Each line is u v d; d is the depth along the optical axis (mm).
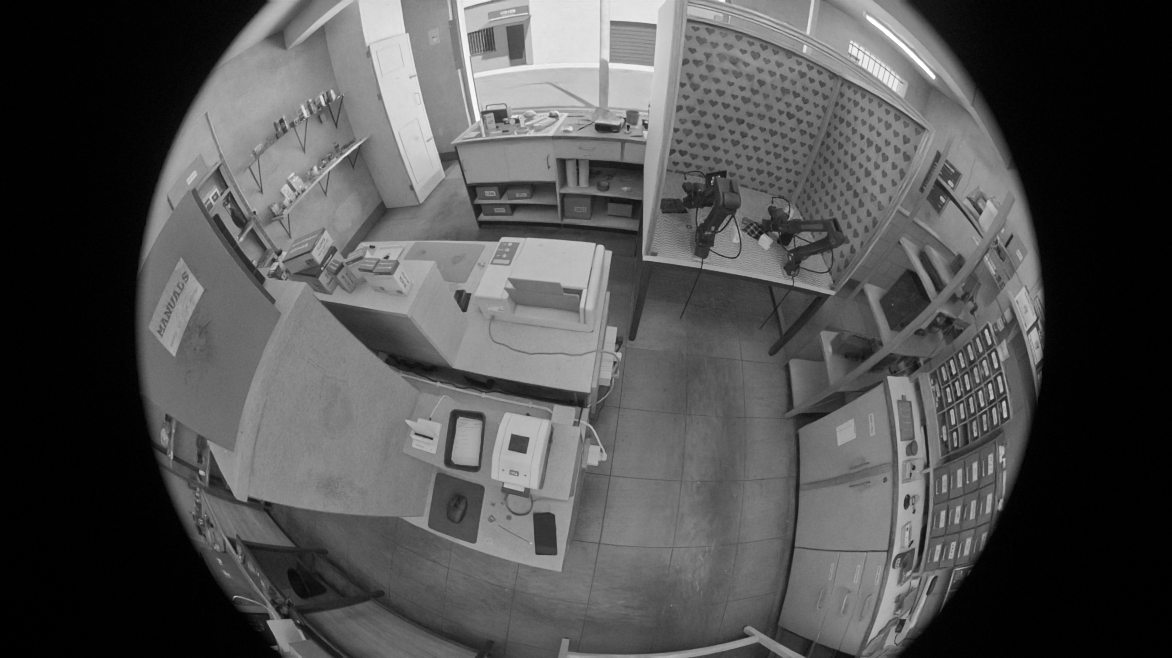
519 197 2278
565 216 2399
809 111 1029
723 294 2123
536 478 579
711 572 1105
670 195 1523
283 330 299
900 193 597
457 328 959
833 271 1202
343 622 423
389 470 607
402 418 689
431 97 2592
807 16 1013
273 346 275
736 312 2034
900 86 1007
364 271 633
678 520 1307
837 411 1126
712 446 1530
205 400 119
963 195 828
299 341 342
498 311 989
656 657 685
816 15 520
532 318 993
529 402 994
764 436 1534
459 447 692
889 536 442
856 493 776
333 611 453
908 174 520
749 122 1246
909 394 726
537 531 748
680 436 1574
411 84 1936
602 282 1140
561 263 997
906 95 999
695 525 1281
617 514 1344
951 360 517
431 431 705
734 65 974
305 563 806
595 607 1028
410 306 682
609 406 1686
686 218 1410
